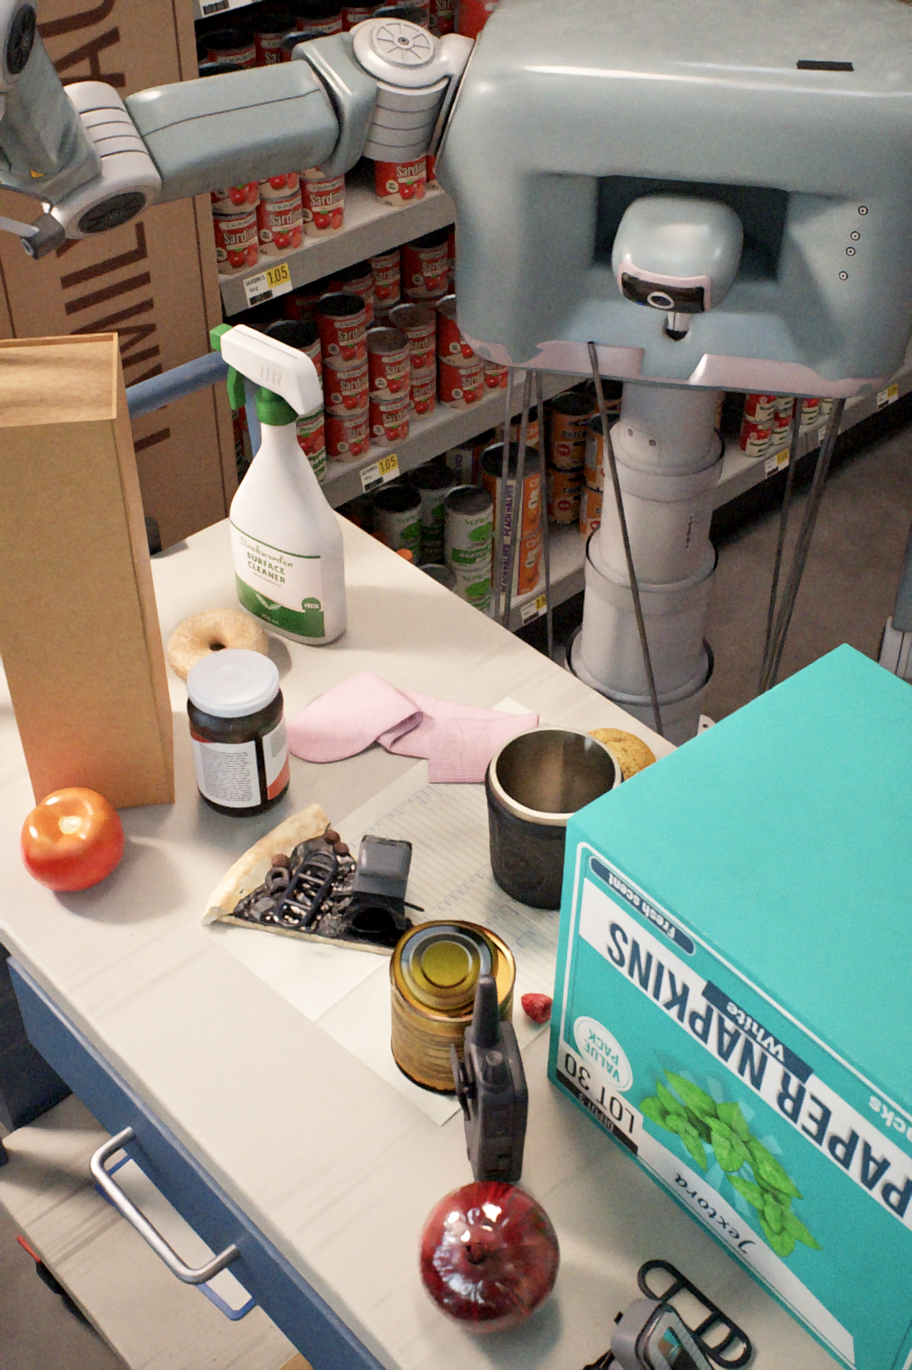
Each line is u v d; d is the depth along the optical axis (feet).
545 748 3.864
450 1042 3.346
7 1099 5.765
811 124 4.320
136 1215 3.545
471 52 4.670
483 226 4.689
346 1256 3.198
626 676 5.987
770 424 9.263
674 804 2.988
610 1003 3.134
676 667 5.977
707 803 2.991
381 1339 3.076
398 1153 3.369
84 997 3.655
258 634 4.467
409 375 7.124
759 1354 3.060
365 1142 3.387
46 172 3.789
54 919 3.820
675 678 6.016
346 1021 3.610
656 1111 3.178
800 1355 3.059
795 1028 2.673
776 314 4.839
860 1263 2.828
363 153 4.743
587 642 6.058
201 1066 3.522
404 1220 3.257
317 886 3.844
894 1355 2.873
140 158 4.086
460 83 4.638
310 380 4.055
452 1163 3.353
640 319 4.908
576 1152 3.375
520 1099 3.074
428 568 8.038
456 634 4.602
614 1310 3.121
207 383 4.619
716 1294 3.147
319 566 4.355
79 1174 5.734
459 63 4.614
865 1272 2.828
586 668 6.131
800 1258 2.983
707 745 3.104
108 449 3.377
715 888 2.839
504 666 4.503
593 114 4.397
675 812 2.973
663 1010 2.985
